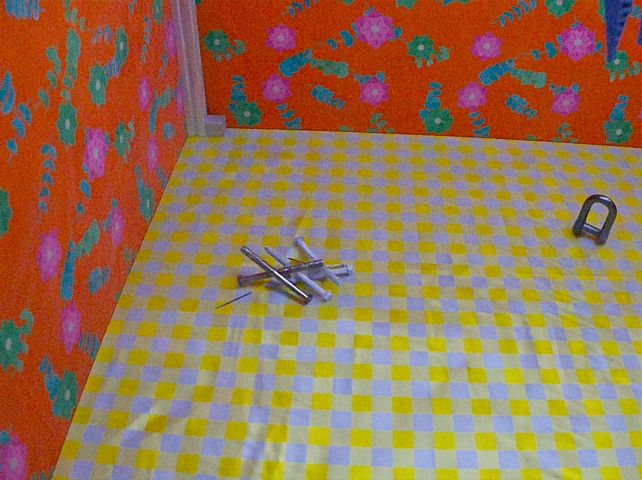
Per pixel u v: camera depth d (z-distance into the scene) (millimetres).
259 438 771
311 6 1173
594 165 1268
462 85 1264
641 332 906
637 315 934
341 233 1088
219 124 1316
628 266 1024
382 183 1206
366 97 1296
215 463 741
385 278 1001
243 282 977
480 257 1041
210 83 1294
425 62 1236
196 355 874
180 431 776
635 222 1119
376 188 1193
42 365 697
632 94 1244
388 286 987
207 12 1190
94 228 850
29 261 664
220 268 1016
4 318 610
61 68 716
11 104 606
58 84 712
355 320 931
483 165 1260
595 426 778
